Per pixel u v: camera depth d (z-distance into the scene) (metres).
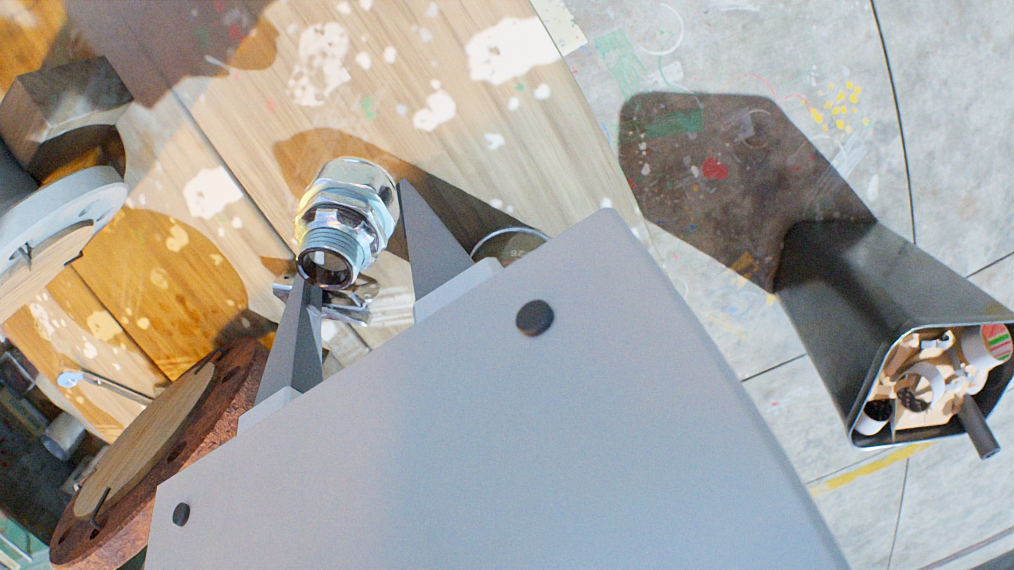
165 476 0.213
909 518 1.568
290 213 0.322
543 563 0.052
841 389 0.742
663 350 0.059
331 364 0.378
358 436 0.082
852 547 1.709
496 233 0.306
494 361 0.074
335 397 0.091
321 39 0.256
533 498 0.058
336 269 0.158
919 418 0.685
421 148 0.286
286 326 0.145
